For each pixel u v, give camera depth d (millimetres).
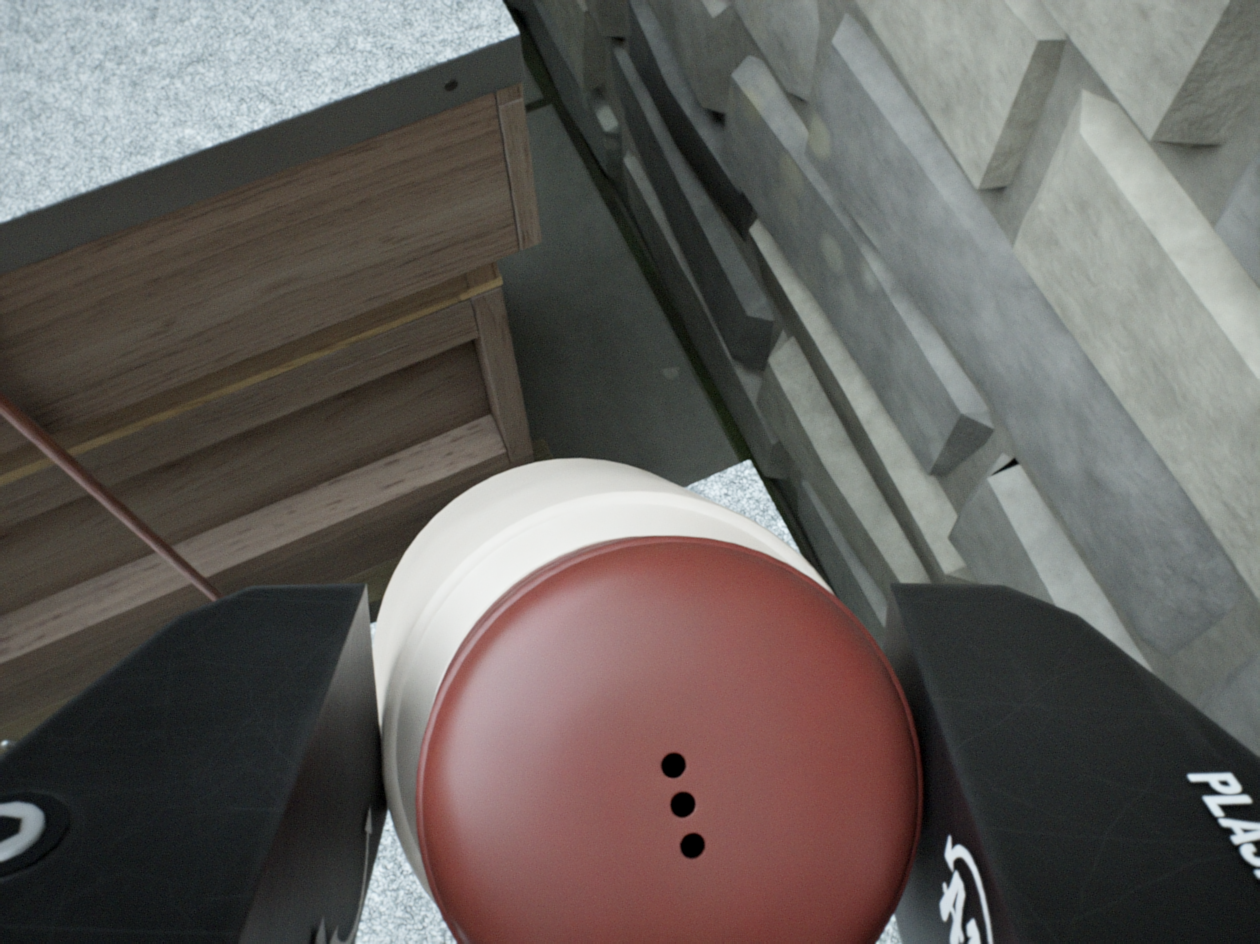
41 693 891
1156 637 722
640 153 1351
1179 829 85
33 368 552
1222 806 87
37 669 855
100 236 499
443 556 137
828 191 908
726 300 1212
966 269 749
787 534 418
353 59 498
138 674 101
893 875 95
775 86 940
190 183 495
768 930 93
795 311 1031
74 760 91
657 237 1401
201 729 94
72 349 552
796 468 1289
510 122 549
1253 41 470
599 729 92
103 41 503
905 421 925
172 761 91
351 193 543
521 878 91
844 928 94
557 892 91
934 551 946
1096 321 631
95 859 82
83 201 479
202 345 590
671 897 92
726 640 94
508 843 91
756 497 424
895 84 764
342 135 509
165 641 105
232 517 845
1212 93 497
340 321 622
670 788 92
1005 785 88
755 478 426
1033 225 653
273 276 569
